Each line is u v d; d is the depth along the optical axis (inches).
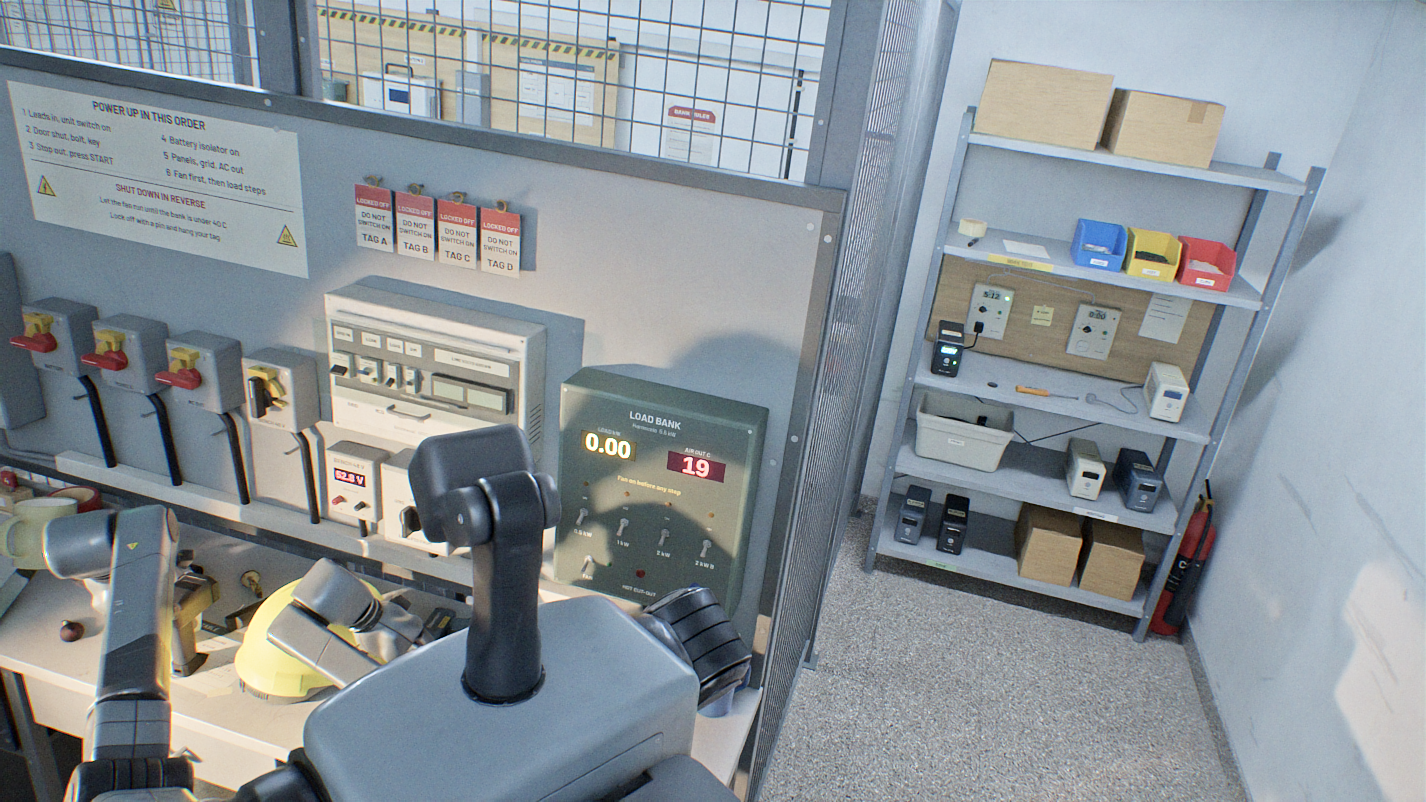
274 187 61.67
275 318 65.92
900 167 93.17
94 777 33.64
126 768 34.60
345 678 47.59
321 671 48.01
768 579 62.58
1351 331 106.42
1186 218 131.12
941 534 141.24
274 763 57.59
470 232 58.05
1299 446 113.48
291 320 65.61
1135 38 124.26
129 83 60.87
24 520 64.99
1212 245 123.60
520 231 58.09
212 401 66.90
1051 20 126.08
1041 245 130.27
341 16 150.25
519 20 54.57
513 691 27.89
